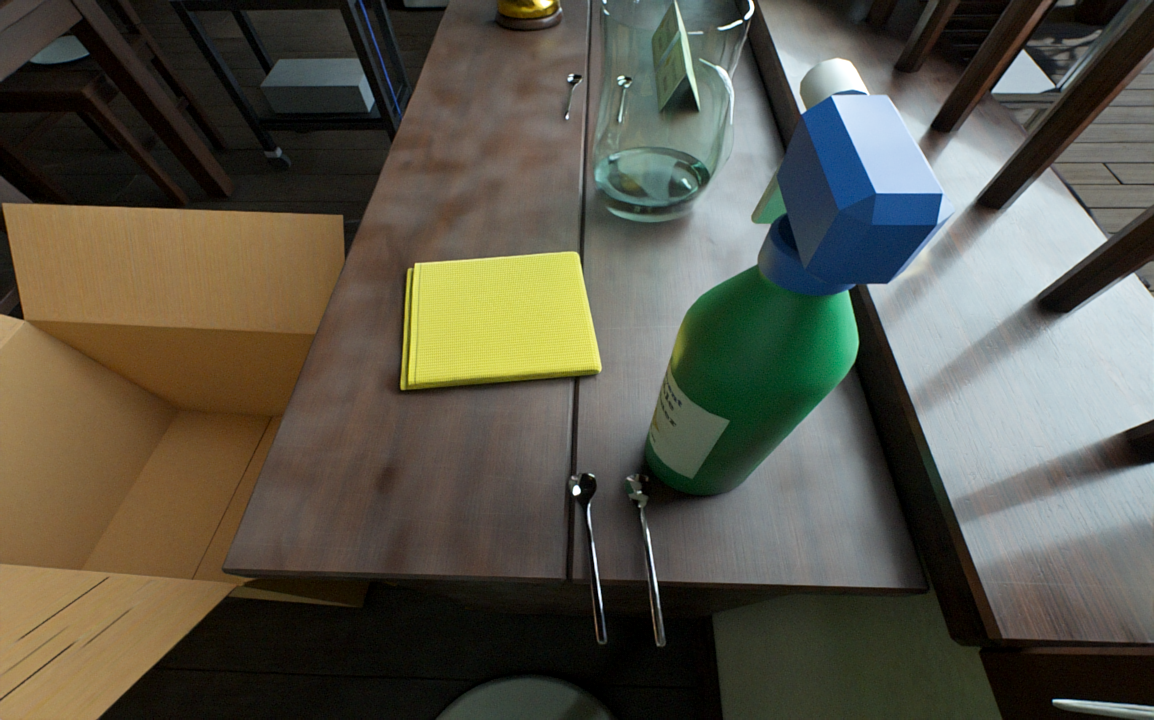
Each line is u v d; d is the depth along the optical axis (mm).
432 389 396
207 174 1765
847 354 203
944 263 406
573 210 511
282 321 941
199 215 907
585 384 396
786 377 199
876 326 376
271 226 902
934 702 339
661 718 961
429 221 506
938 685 335
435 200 524
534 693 963
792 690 569
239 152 2019
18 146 1685
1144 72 2205
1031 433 323
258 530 338
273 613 1078
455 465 361
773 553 322
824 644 496
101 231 927
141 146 1649
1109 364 350
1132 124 1993
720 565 319
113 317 964
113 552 1148
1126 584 272
